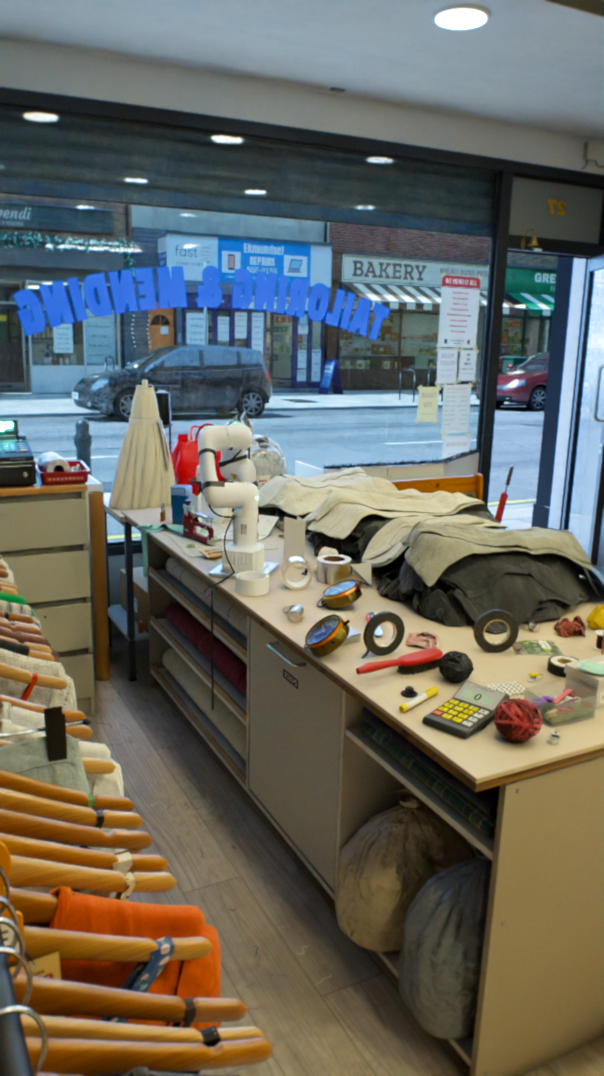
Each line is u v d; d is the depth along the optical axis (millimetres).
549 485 6000
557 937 1747
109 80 3743
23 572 3200
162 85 3852
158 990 843
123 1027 643
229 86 3993
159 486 3762
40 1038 589
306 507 3255
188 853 2584
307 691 2306
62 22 3322
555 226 5111
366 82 4059
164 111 3879
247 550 2632
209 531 3009
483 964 1673
